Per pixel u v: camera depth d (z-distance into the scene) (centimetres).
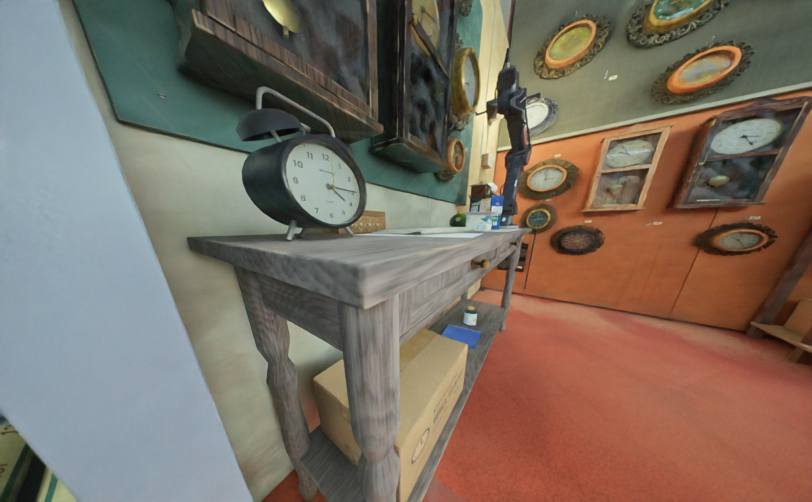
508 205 82.3
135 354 6.1
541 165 138.6
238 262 14.7
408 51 39.5
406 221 70.2
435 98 58.1
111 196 5.3
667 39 98.3
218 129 27.2
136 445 6.5
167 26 22.5
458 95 70.9
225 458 8.7
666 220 114.8
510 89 57.8
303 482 41.4
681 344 99.3
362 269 6.7
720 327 115.6
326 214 19.4
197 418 7.6
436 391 35.8
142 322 6.1
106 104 21.0
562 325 118.7
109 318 5.6
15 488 11.9
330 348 51.7
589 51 113.3
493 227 59.2
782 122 85.3
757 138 89.6
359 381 14.8
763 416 61.9
